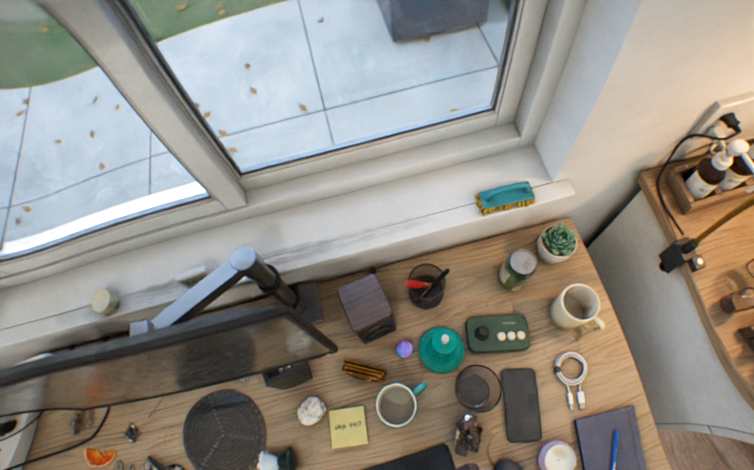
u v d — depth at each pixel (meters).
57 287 0.863
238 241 0.870
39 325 0.830
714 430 0.836
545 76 0.709
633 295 1.078
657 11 0.475
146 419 0.920
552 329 0.933
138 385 0.629
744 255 0.796
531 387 0.881
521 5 0.610
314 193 0.863
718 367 0.777
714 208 0.843
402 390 0.902
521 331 0.913
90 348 0.493
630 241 1.036
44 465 0.893
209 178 0.744
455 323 0.955
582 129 0.704
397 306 0.981
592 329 0.894
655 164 0.917
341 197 0.892
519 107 0.836
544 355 0.913
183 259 0.863
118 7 0.448
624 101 0.653
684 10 0.485
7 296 0.865
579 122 0.704
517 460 0.834
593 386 0.877
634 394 0.860
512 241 1.022
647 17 0.482
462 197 0.868
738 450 1.409
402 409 0.887
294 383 0.891
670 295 0.910
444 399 0.894
